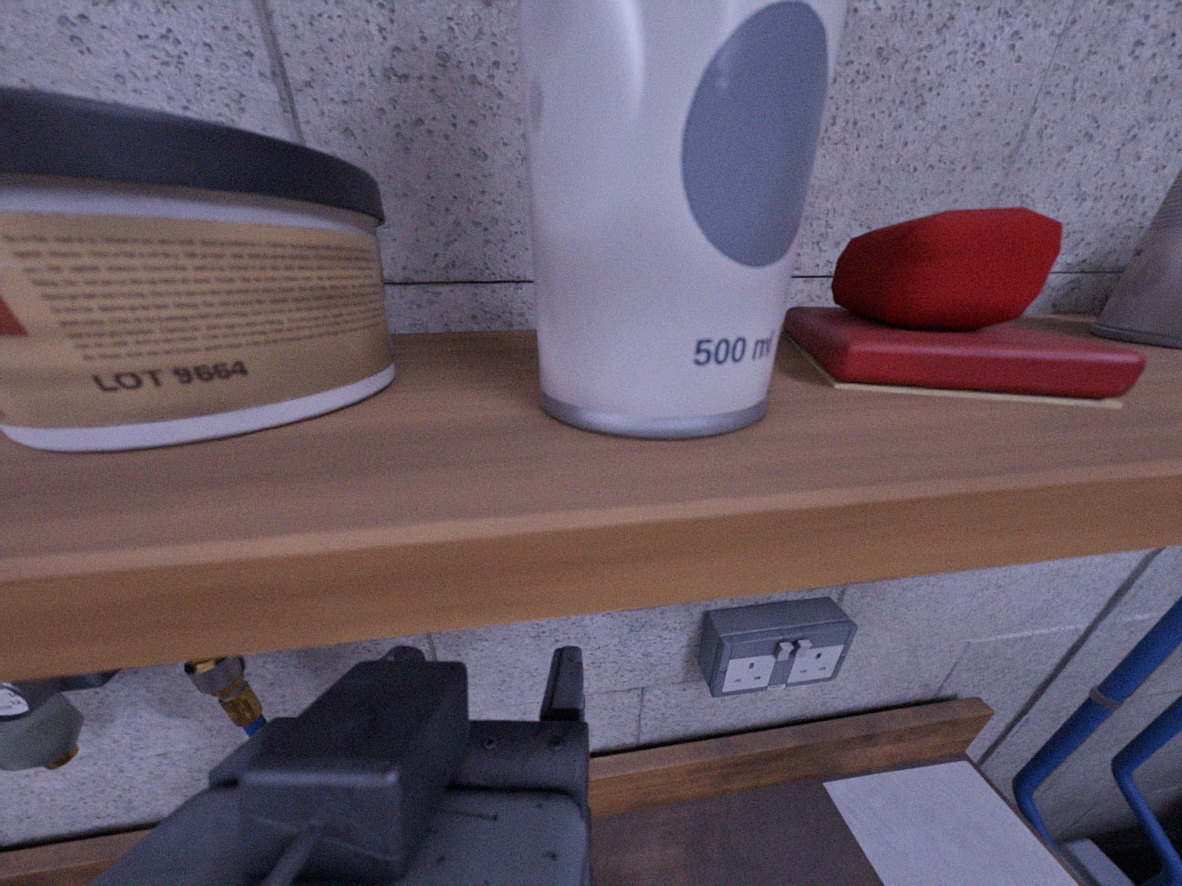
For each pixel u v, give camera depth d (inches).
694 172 2.52
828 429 3.59
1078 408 4.04
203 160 2.74
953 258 4.41
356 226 4.05
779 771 19.85
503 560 2.42
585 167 2.70
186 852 2.89
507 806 3.18
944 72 8.88
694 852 18.24
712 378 3.17
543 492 2.63
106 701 13.84
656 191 2.59
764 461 3.01
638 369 3.14
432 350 7.47
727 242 2.73
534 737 3.96
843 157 9.36
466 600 2.52
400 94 7.83
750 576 2.78
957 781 20.60
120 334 2.88
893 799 19.94
